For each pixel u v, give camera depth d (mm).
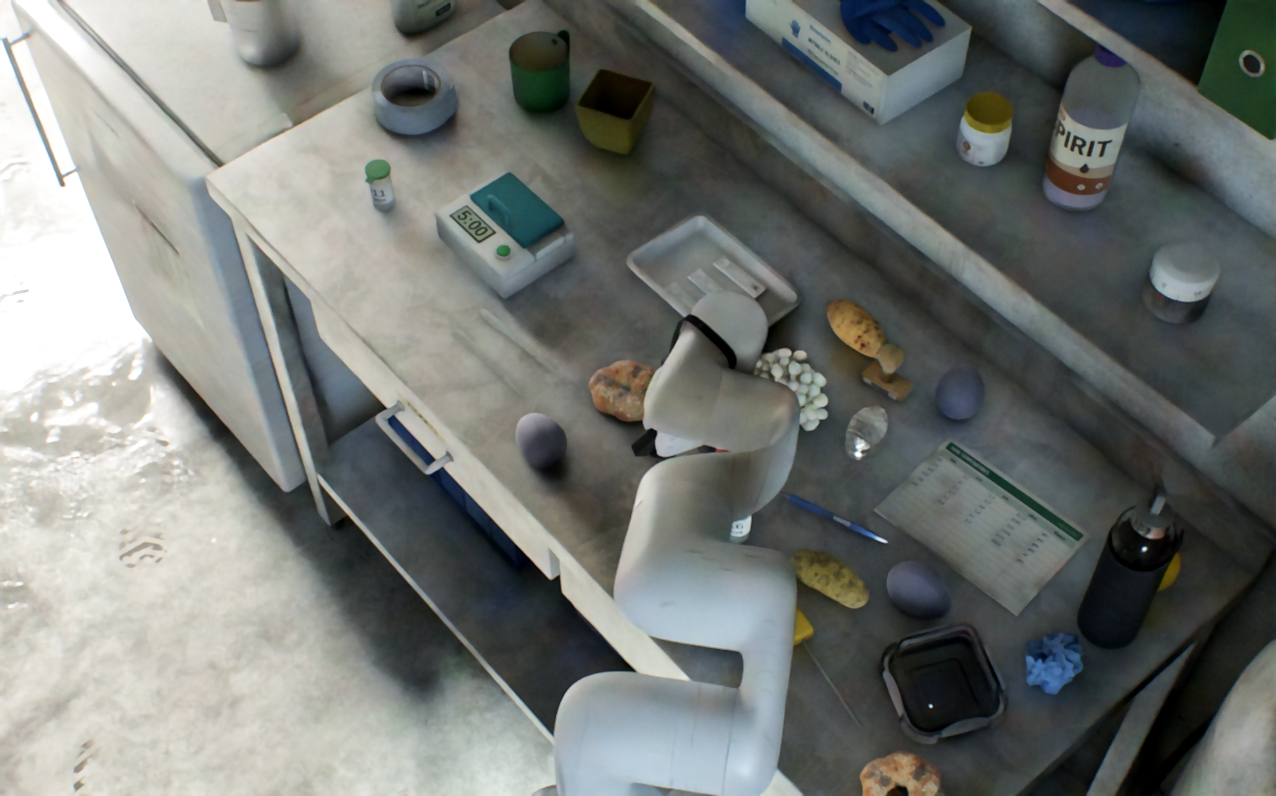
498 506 2196
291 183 2378
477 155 2410
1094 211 1719
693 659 1930
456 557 2826
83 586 3025
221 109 2539
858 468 2086
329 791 2790
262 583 3027
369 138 2431
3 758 2827
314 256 2297
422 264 2287
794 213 2341
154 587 3023
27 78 3813
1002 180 1745
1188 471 1986
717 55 1862
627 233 2320
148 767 2817
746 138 2354
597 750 1310
